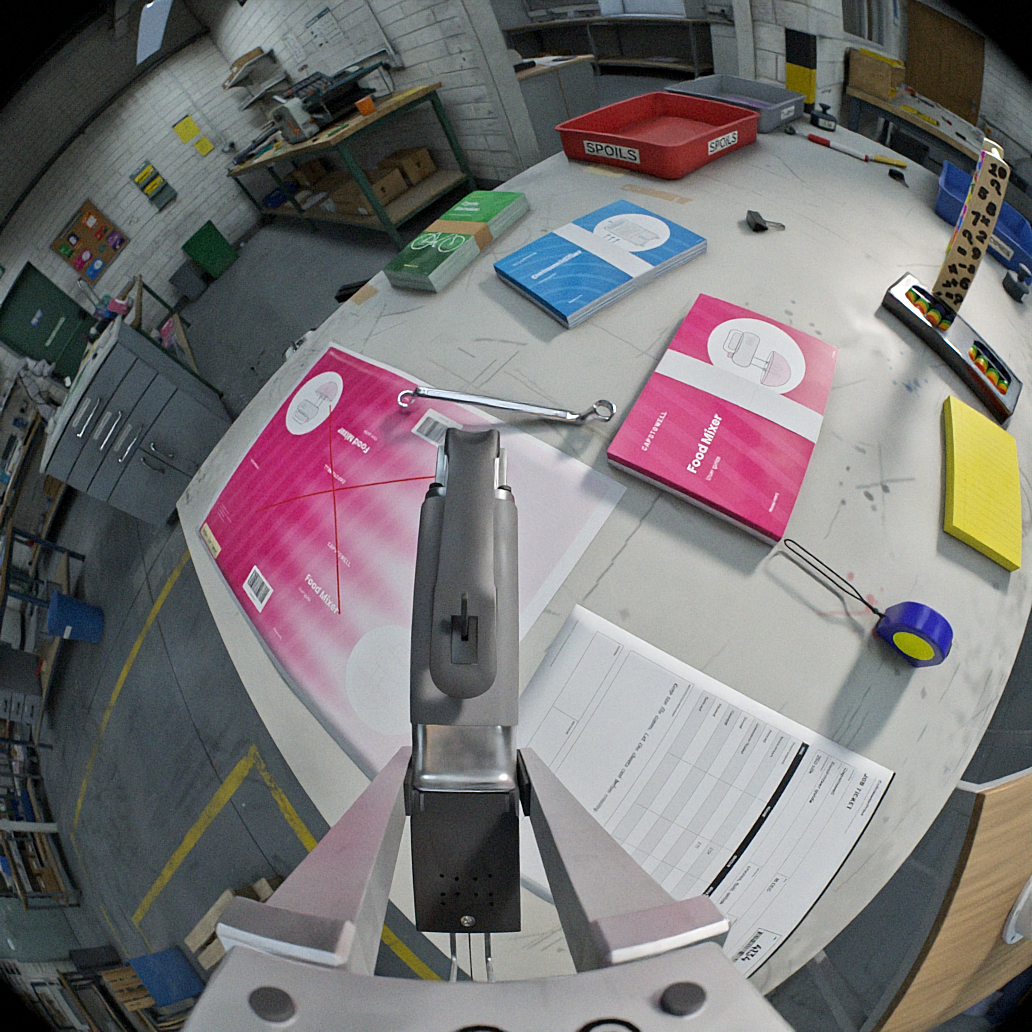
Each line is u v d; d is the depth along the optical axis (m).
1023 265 0.194
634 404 0.345
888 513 0.257
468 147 1.730
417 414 0.401
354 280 2.034
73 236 1.537
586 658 0.291
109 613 1.847
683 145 0.388
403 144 1.969
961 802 0.185
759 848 0.212
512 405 0.358
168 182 2.026
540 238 0.430
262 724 1.291
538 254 0.419
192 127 1.743
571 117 1.645
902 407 0.276
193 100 1.491
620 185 0.469
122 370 1.148
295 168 2.868
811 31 0.303
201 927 0.784
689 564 0.293
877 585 0.246
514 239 0.469
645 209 0.410
